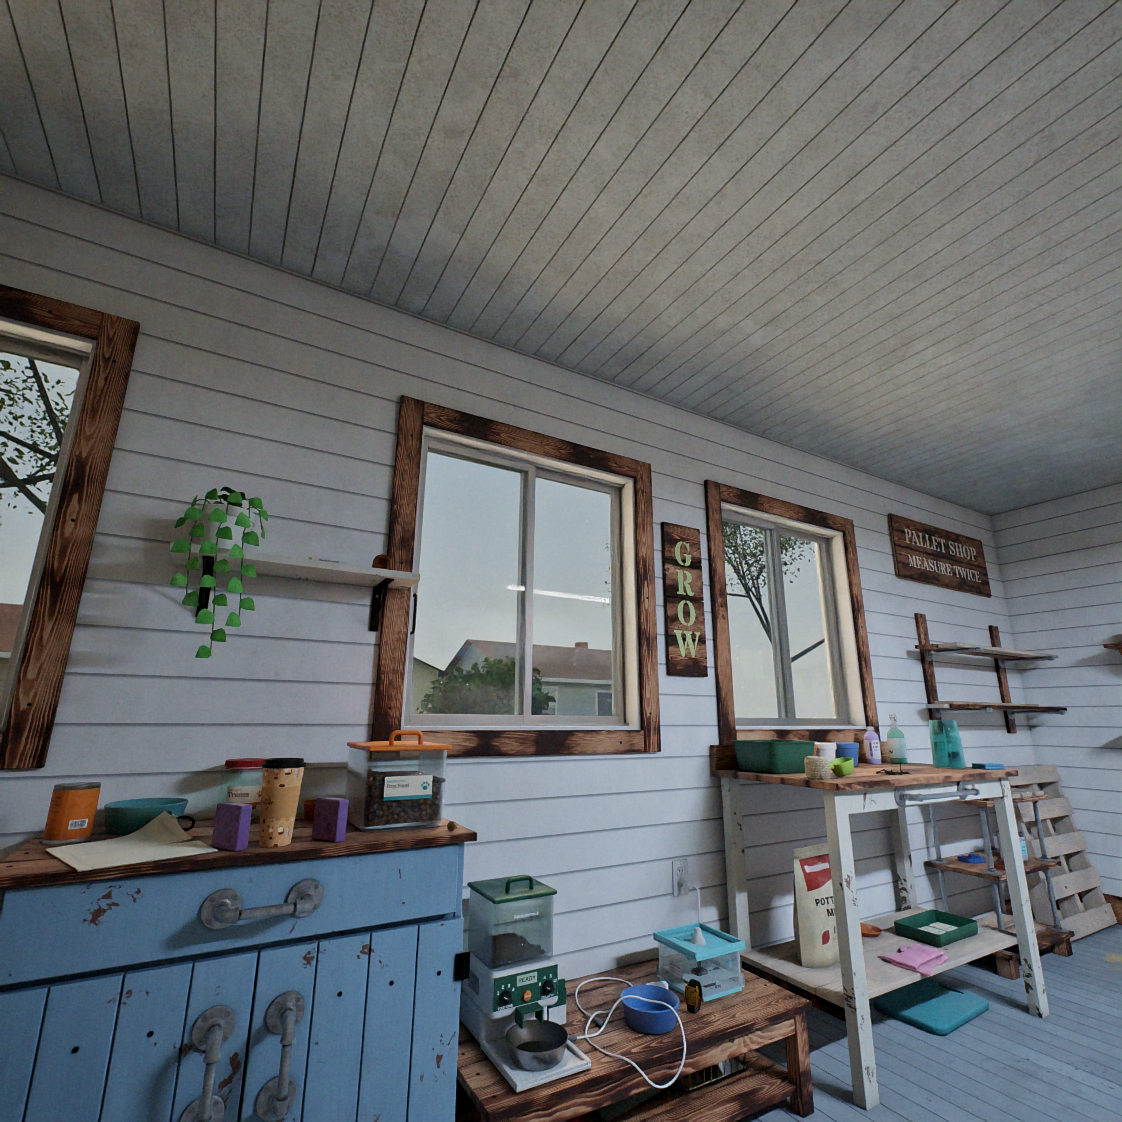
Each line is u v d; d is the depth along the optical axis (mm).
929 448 2969
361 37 1192
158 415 1552
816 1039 1960
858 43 1195
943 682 3186
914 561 3268
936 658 3202
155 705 1415
